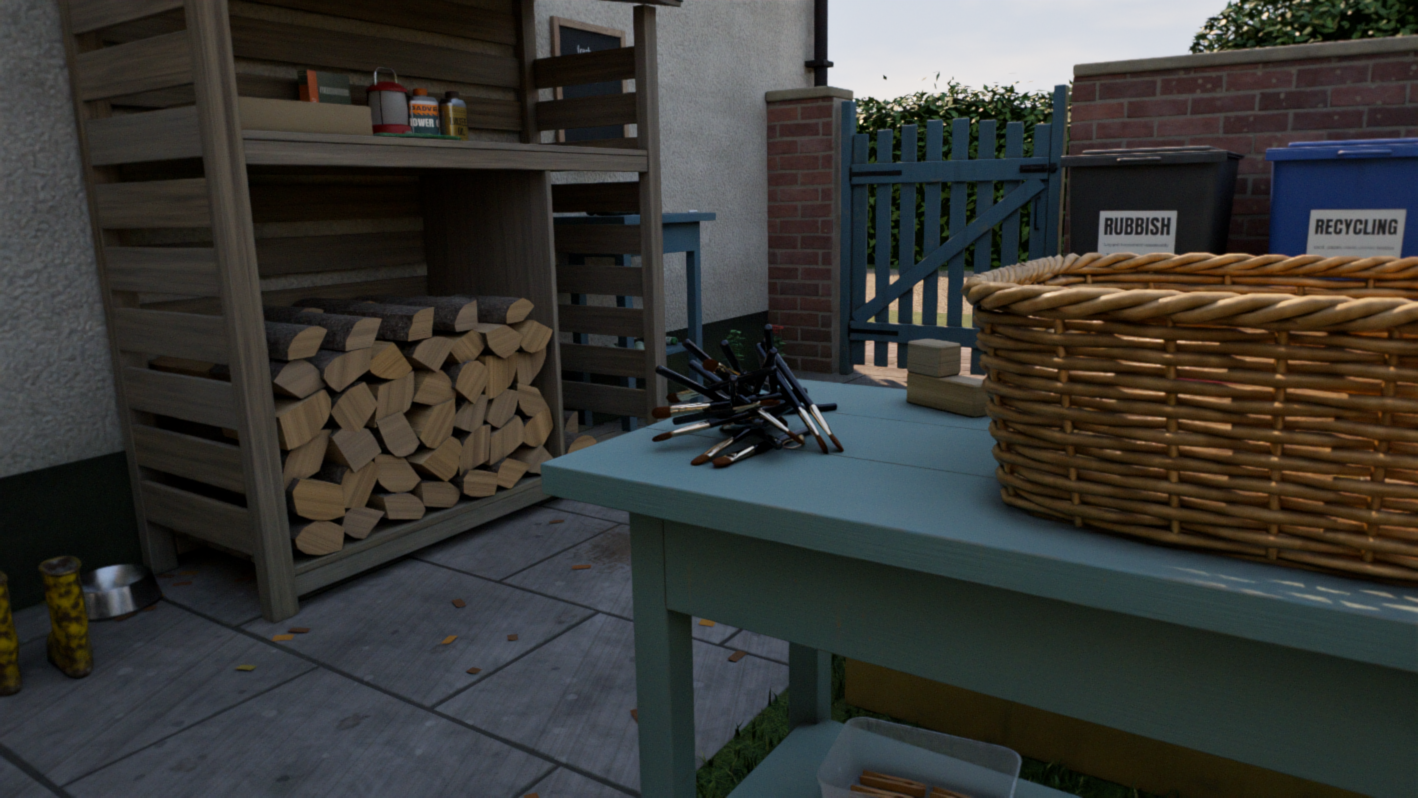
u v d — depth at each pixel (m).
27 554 2.038
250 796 1.374
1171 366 0.574
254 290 1.837
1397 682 0.552
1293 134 3.348
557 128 3.078
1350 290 0.830
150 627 1.942
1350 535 0.547
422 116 2.652
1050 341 0.611
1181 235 3.056
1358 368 0.519
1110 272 0.925
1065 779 1.377
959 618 0.701
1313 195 2.835
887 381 4.368
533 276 2.593
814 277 4.507
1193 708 0.620
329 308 2.378
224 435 2.079
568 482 0.825
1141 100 3.596
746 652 1.791
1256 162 3.427
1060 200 3.863
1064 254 3.860
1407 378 0.507
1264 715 0.596
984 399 0.977
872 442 0.887
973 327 4.173
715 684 1.670
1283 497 0.565
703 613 0.837
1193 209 3.018
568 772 1.420
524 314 2.499
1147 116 3.595
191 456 2.006
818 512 0.693
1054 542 0.624
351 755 1.474
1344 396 0.529
